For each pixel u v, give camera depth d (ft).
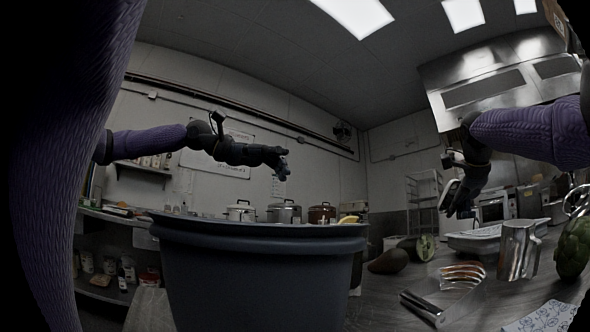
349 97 10.368
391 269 1.277
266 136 8.546
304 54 7.314
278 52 7.154
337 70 8.266
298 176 9.348
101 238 3.141
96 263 2.695
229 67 7.730
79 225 1.653
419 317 0.554
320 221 7.732
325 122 11.594
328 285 0.426
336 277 0.431
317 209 7.908
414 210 8.465
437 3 3.605
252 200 7.504
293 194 8.937
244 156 1.304
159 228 0.385
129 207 3.786
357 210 9.503
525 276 0.387
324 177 10.550
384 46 6.437
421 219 9.700
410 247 1.662
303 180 9.510
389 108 11.093
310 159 10.109
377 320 0.616
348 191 11.752
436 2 3.570
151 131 1.029
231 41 6.225
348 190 11.771
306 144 10.131
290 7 4.900
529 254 0.424
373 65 7.683
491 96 4.338
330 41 6.531
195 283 0.398
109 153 0.859
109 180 3.771
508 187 4.616
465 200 1.029
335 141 11.716
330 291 0.423
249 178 7.555
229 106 7.368
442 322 0.424
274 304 0.406
